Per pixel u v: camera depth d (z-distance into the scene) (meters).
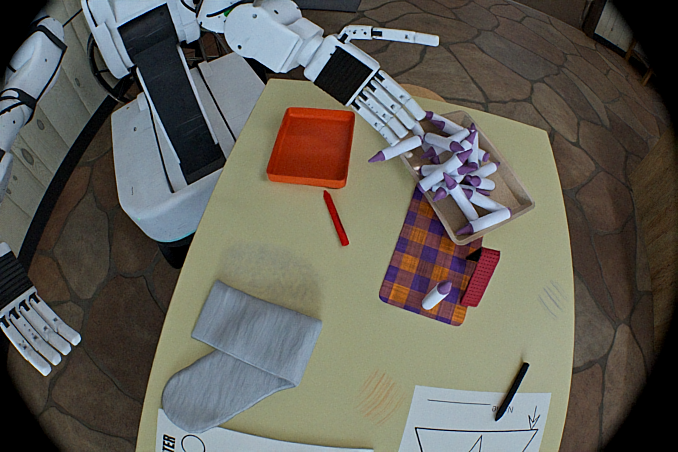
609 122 1.411
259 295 0.412
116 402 0.779
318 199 0.479
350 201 0.476
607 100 1.529
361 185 0.489
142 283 0.993
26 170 0.934
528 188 0.485
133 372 0.839
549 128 1.330
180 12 0.499
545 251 0.429
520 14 2.072
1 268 0.207
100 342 0.879
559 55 1.749
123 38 0.478
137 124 0.840
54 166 1.122
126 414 0.762
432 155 0.482
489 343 0.370
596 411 0.692
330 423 0.332
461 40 1.693
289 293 0.413
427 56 1.574
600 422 0.666
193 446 0.306
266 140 0.537
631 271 0.945
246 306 0.395
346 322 0.394
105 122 1.418
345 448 0.312
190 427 0.311
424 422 0.327
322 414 0.338
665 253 0.825
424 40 0.344
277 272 0.427
